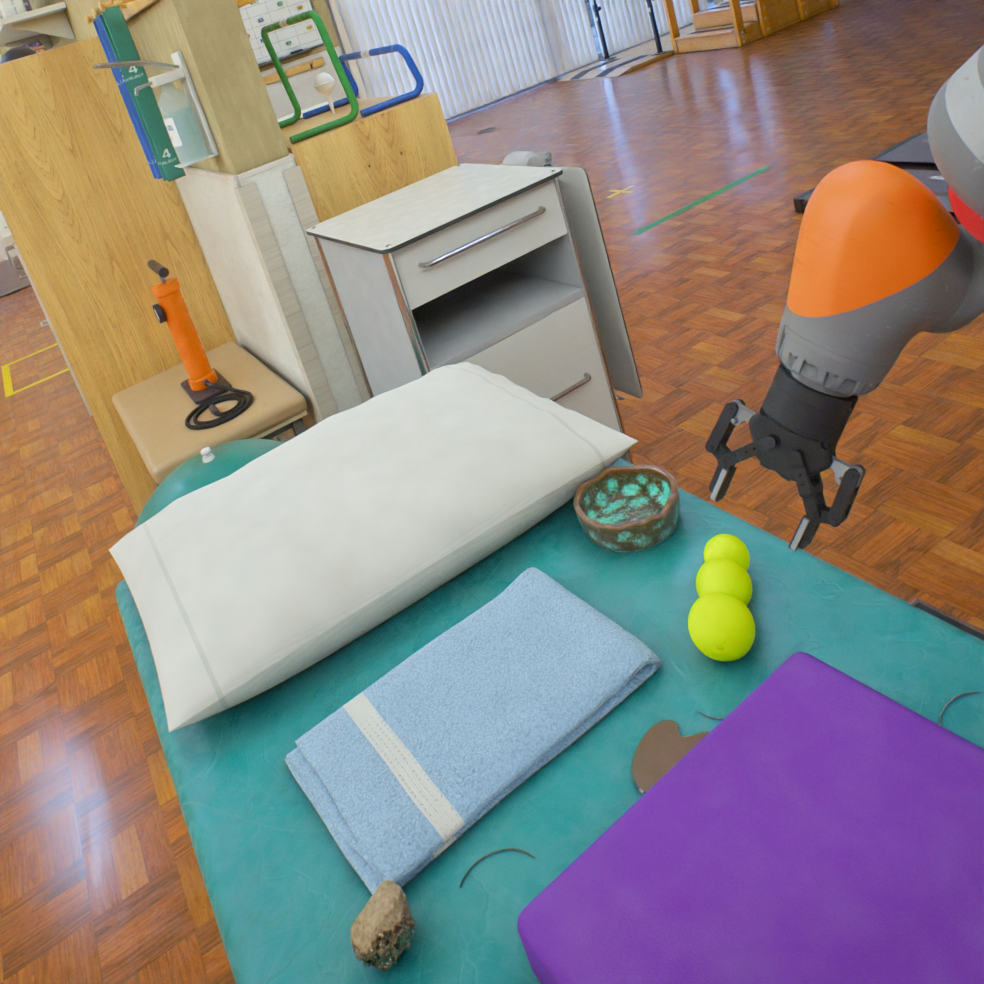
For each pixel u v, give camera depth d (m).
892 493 1.946
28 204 2.639
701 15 8.479
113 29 2.359
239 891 0.799
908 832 0.617
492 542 1.114
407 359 1.855
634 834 0.674
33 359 5.133
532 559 1.109
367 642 1.056
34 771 1.936
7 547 2.985
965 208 0.713
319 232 1.998
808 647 0.860
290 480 1.233
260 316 2.485
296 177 2.179
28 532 3.044
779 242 3.452
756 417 0.884
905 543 1.798
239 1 2.217
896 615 0.866
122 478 2.859
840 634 0.864
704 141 5.203
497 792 0.799
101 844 1.694
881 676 0.807
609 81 8.219
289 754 0.909
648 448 2.394
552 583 1.017
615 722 0.846
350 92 2.318
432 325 2.015
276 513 1.159
